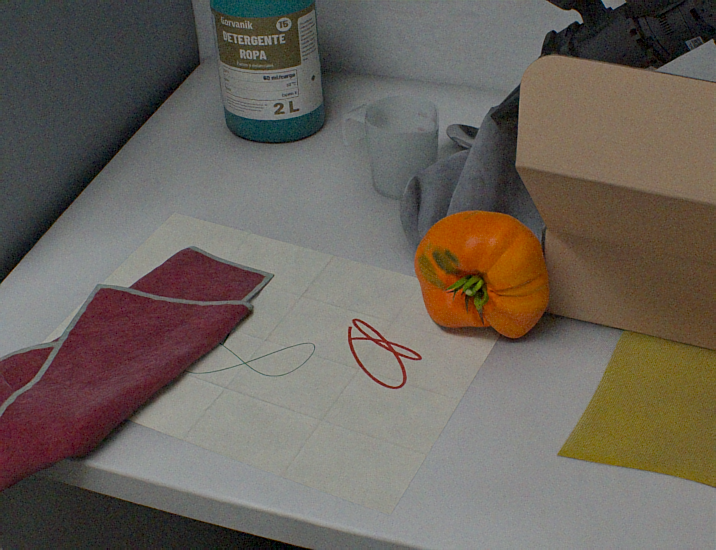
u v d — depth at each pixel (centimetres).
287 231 101.2
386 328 90.4
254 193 106.1
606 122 67.3
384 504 76.2
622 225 78.2
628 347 87.2
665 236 77.7
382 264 96.9
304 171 108.7
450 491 76.9
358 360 87.6
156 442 81.5
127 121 116.3
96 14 106.5
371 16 119.6
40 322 92.6
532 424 81.5
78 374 86.0
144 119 119.7
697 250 79.0
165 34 120.6
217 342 88.9
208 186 107.4
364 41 121.8
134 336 89.6
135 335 89.7
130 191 107.4
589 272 86.6
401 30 119.5
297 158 110.6
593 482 76.9
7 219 98.4
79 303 94.4
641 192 69.1
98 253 99.8
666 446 78.9
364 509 75.9
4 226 98.2
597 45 85.1
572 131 68.6
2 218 97.7
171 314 91.6
